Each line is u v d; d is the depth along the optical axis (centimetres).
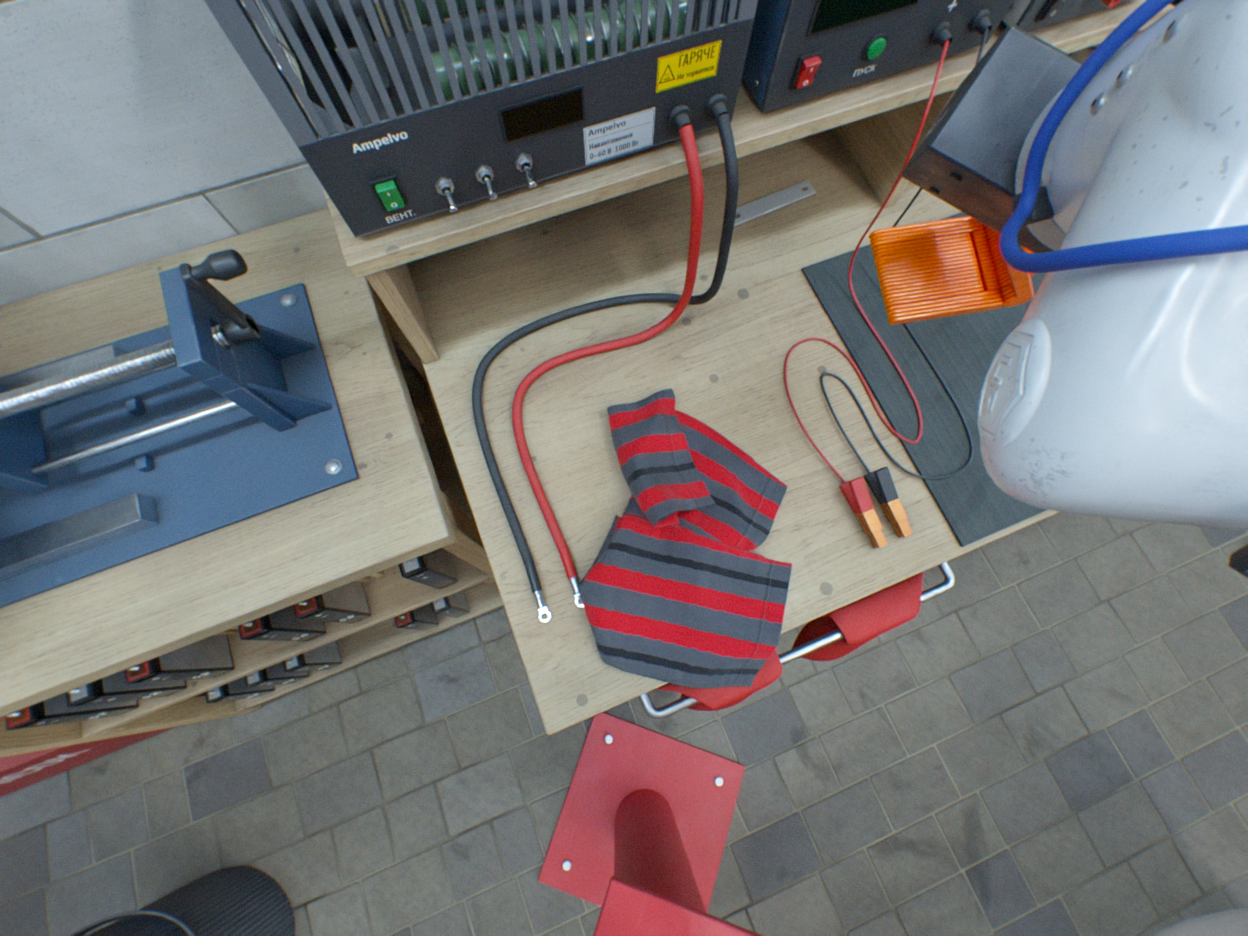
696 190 47.0
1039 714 135.2
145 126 55.4
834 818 128.1
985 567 145.4
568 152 44.8
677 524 57.4
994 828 128.0
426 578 84.9
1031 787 130.7
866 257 69.1
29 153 53.7
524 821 126.9
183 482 59.2
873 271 68.5
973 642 140.0
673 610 56.4
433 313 66.2
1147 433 13.9
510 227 47.6
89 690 74.1
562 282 67.8
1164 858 126.9
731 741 132.4
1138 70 15.2
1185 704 136.5
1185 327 13.2
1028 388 15.8
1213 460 13.7
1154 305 13.4
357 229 43.7
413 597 94.8
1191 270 13.0
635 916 58.5
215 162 60.9
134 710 89.0
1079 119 18.2
